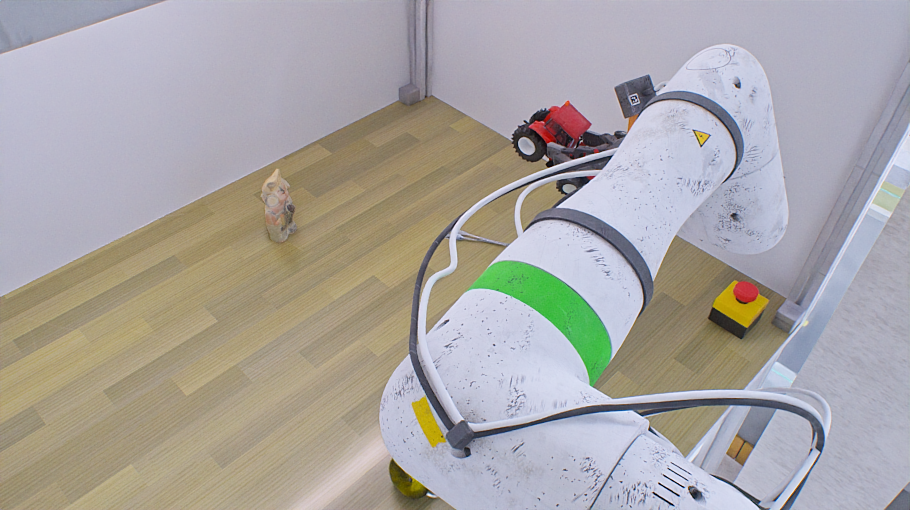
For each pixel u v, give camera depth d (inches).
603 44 54.59
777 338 50.88
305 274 53.98
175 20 50.44
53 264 53.25
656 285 54.25
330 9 59.71
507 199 60.98
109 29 47.45
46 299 51.44
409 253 55.93
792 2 43.35
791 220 50.34
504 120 66.50
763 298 50.70
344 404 45.88
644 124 26.99
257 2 54.42
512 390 19.14
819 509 58.51
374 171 63.18
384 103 70.27
